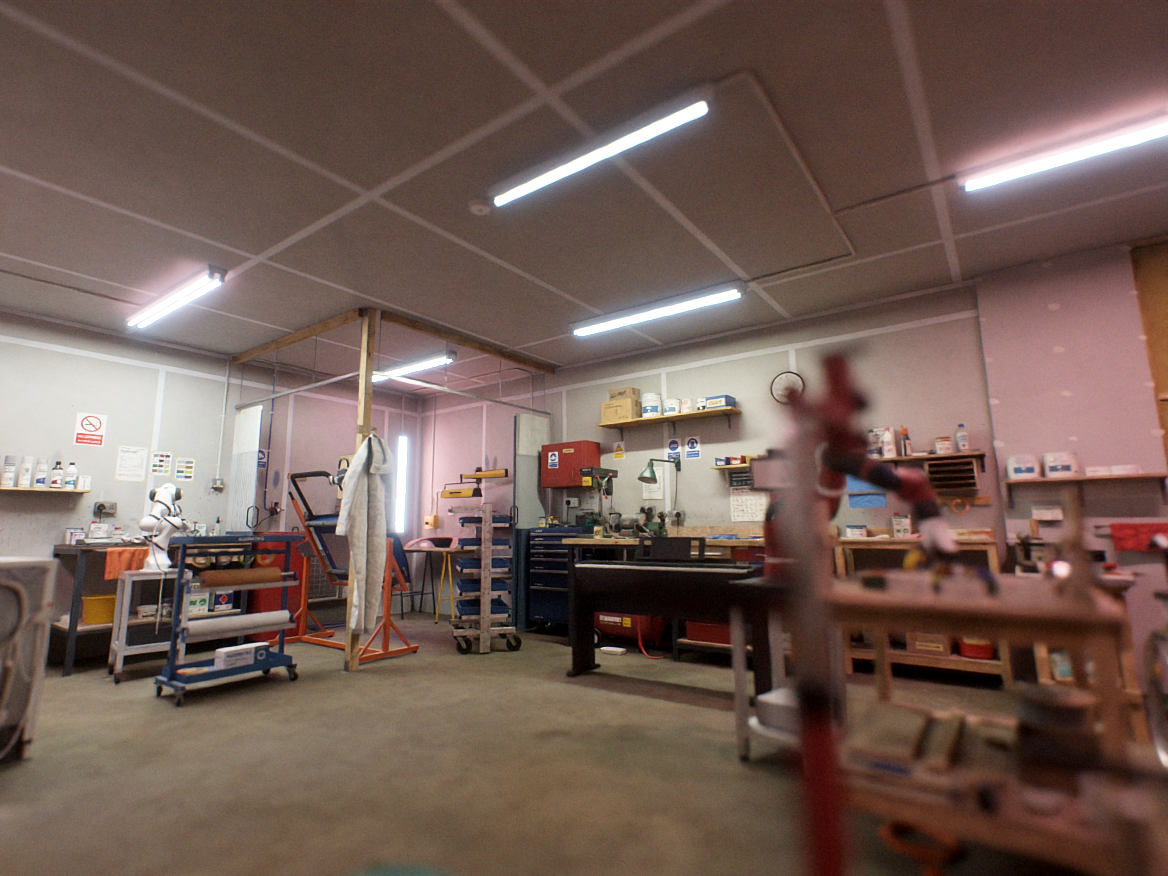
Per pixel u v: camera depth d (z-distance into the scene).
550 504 6.163
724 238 3.535
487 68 2.210
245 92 2.320
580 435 6.045
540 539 5.633
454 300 4.457
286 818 2.043
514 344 5.541
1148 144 2.692
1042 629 1.373
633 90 2.329
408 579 4.953
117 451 4.994
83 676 4.076
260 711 3.251
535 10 1.964
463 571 4.763
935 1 1.945
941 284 4.244
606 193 3.046
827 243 3.610
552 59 2.171
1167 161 2.820
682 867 1.727
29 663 2.639
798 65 2.210
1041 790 1.541
